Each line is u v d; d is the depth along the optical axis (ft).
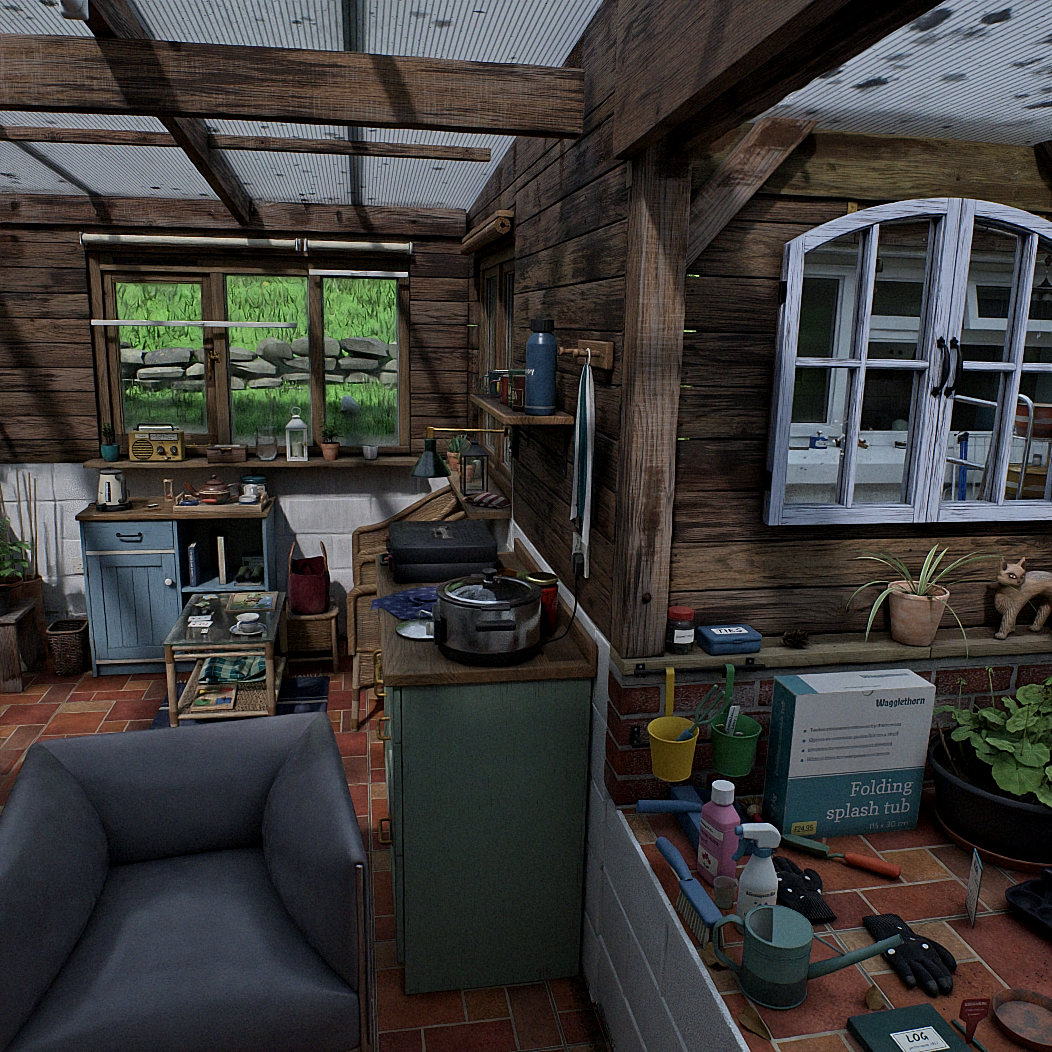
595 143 6.906
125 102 6.372
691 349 6.379
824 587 7.011
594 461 6.684
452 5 6.727
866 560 7.010
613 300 6.497
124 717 12.593
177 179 12.662
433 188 13.210
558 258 8.260
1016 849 5.899
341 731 12.367
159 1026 5.269
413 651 7.283
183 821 6.655
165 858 6.723
